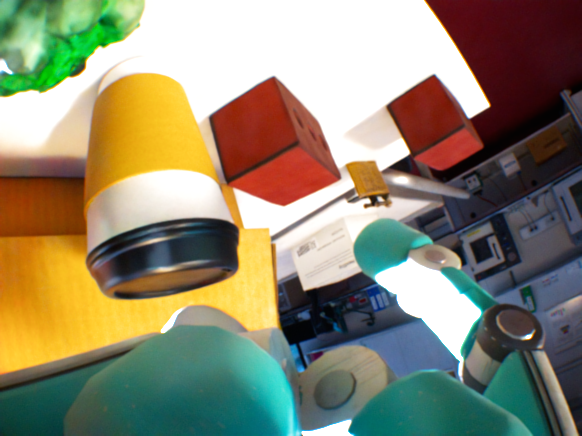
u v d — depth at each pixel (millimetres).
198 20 138
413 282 95
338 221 780
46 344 142
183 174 122
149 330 193
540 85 2352
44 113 144
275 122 191
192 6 129
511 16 1419
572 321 2963
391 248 103
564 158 3046
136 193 110
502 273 3604
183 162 123
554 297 3153
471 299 78
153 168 115
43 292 146
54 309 150
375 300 4251
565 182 2645
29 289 140
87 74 138
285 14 153
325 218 734
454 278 85
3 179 165
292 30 165
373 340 4343
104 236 106
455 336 76
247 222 434
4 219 158
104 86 137
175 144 125
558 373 2965
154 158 117
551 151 2791
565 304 3048
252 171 193
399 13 171
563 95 2525
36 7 59
